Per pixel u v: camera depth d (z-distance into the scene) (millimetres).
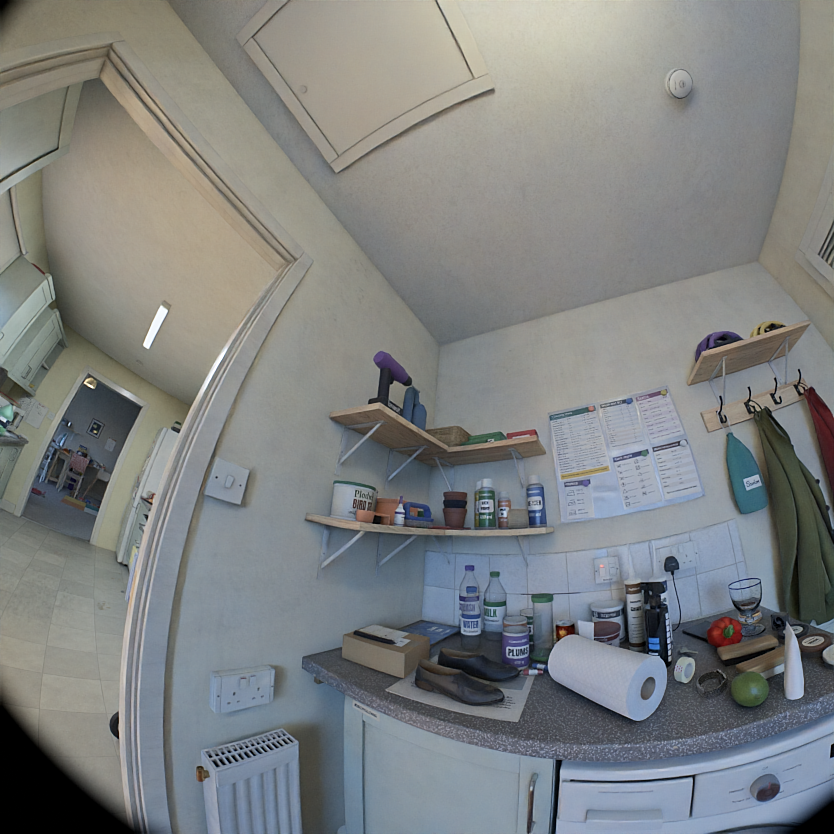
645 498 778
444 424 1363
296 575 494
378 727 259
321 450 716
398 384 1188
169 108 322
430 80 605
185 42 295
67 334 1403
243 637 305
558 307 1424
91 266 934
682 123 610
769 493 550
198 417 427
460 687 328
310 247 848
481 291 1352
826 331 620
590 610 636
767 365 765
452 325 1563
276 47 442
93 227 731
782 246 781
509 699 307
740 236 917
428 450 1009
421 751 214
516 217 1019
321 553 584
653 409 941
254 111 602
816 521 341
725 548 542
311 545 571
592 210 963
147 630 156
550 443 1075
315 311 826
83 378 1566
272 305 654
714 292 1063
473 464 1169
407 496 1022
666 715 160
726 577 487
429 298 1395
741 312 937
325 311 870
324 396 785
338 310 933
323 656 413
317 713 310
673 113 592
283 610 418
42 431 956
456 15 436
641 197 882
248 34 375
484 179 895
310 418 713
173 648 178
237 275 1212
